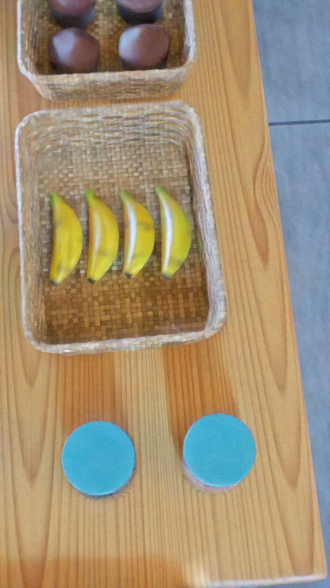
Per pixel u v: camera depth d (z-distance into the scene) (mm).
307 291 1513
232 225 954
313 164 1610
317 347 1474
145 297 916
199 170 922
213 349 900
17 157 907
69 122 944
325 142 1628
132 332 901
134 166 976
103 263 900
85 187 966
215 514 836
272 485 847
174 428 868
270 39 1717
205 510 838
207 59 1038
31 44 1006
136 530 830
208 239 892
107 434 774
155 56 978
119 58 1032
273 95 1667
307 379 1452
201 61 1037
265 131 1001
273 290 925
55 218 929
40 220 950
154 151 984
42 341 849
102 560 820
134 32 978
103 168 975
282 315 914
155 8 1032
